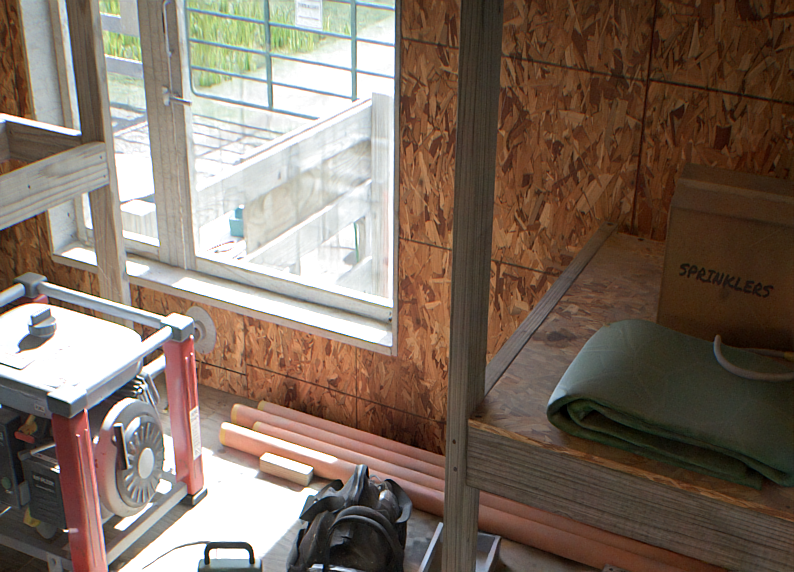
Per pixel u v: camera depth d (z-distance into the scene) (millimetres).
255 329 3053
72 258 3221
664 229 2451
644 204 2447
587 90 2399
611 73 2362
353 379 2979
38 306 2574
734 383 1696
